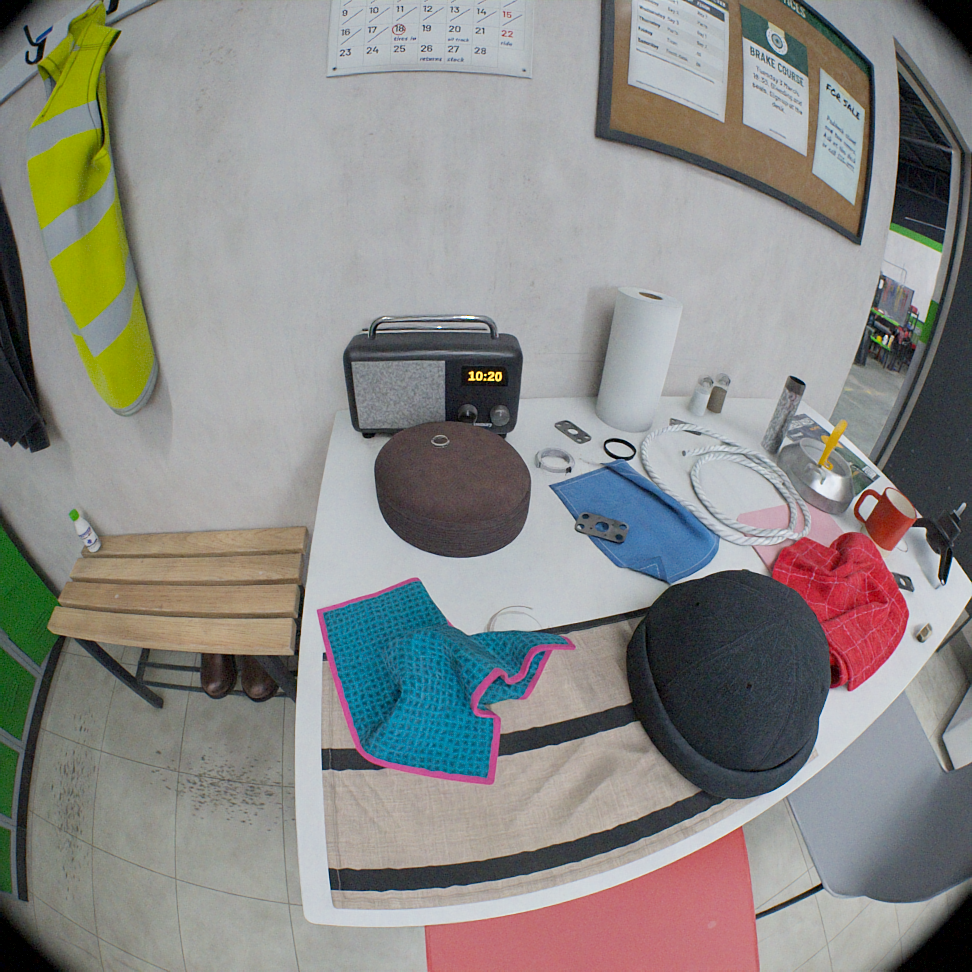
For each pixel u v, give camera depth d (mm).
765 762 204
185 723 804
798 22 235
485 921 292
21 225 291
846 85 313
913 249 5090
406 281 593
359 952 412
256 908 448
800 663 208
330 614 383
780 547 460
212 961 267
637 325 566
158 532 804
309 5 262
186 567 728
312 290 570
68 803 443
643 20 318
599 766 272
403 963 402
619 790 252
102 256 336
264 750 804
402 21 313
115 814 502
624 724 301
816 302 704
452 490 427
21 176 229
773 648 221
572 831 228
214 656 805
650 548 468
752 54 329
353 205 500
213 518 810
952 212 531
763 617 239
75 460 627
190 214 435
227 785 699
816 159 464
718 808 223
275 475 773
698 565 445
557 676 342
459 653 308
